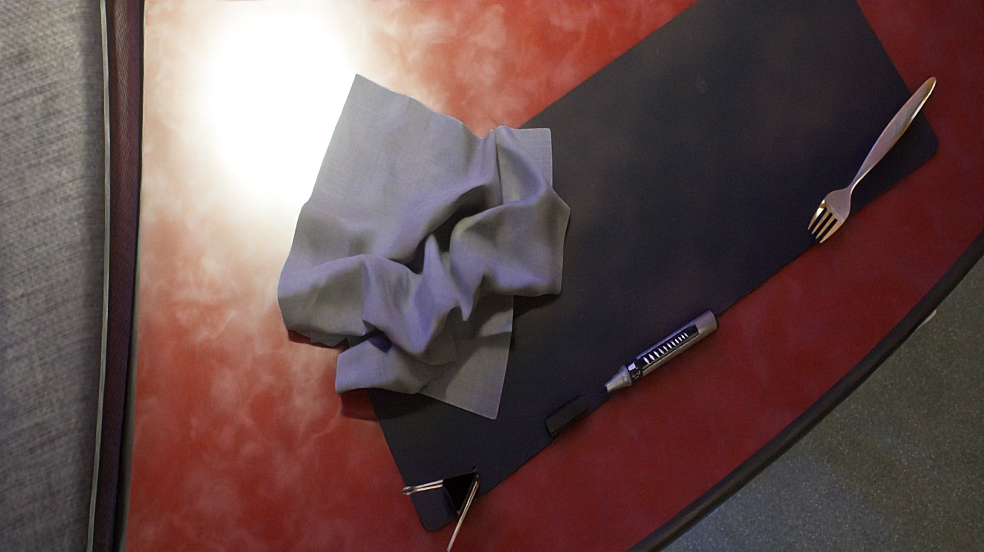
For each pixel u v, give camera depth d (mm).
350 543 1021
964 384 1892
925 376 1893
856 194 1117
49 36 1036
